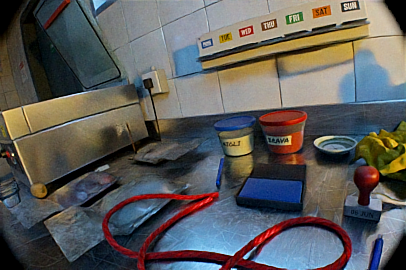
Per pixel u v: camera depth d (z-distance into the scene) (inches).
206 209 13.50
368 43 16.97
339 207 10.75
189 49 27.84
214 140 28.11
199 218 12.74
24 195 21.94
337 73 19.45
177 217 12.88
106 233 10.63
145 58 32.80
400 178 10.84
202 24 25.54
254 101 25.40
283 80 22.67
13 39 68.93
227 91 26.93
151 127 36.63
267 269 7.96
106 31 35.79
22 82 74.44
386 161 12.29
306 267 7.86
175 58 29.62
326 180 13.58
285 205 11.62
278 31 18.29
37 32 62.43
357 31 14.84
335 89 20.06
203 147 26.15
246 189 13.87
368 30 14.33
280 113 21.17
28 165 20.54
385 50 16.29
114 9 32.87
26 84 71.80
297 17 16.98
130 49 33.96
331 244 8.60
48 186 22.98
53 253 11.45
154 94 32.02
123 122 31.70
